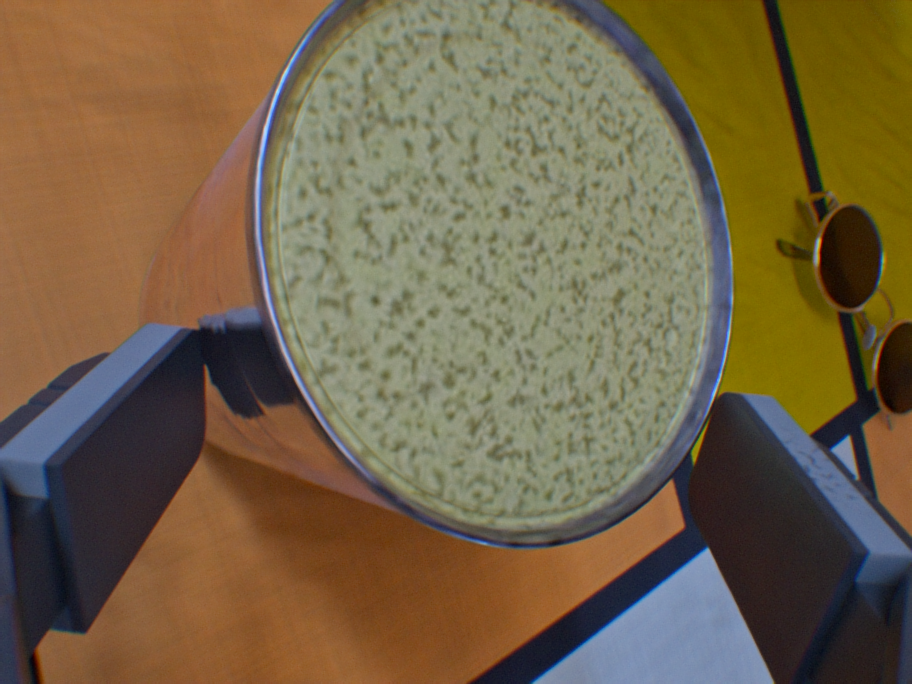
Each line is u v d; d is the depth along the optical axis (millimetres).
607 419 90
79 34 153
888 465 347
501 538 75
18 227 143
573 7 91
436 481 74
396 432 72
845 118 349
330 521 178
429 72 78
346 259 71
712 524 95
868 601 63
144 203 158
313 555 175
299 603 172
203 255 85
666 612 246
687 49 278
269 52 178
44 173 147
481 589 202
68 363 147
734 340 280
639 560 240
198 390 96
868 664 62
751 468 86
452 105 80
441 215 78
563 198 88
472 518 77
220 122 169
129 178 157
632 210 96
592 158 92
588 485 87
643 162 98
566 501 84
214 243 81
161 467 85
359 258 72
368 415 70
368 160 73
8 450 61
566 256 88
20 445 62
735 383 279
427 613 192
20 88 145
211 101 168
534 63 87
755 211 296
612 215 93
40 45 148
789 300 306
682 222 101
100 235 152
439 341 76
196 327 94
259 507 168
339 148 71
